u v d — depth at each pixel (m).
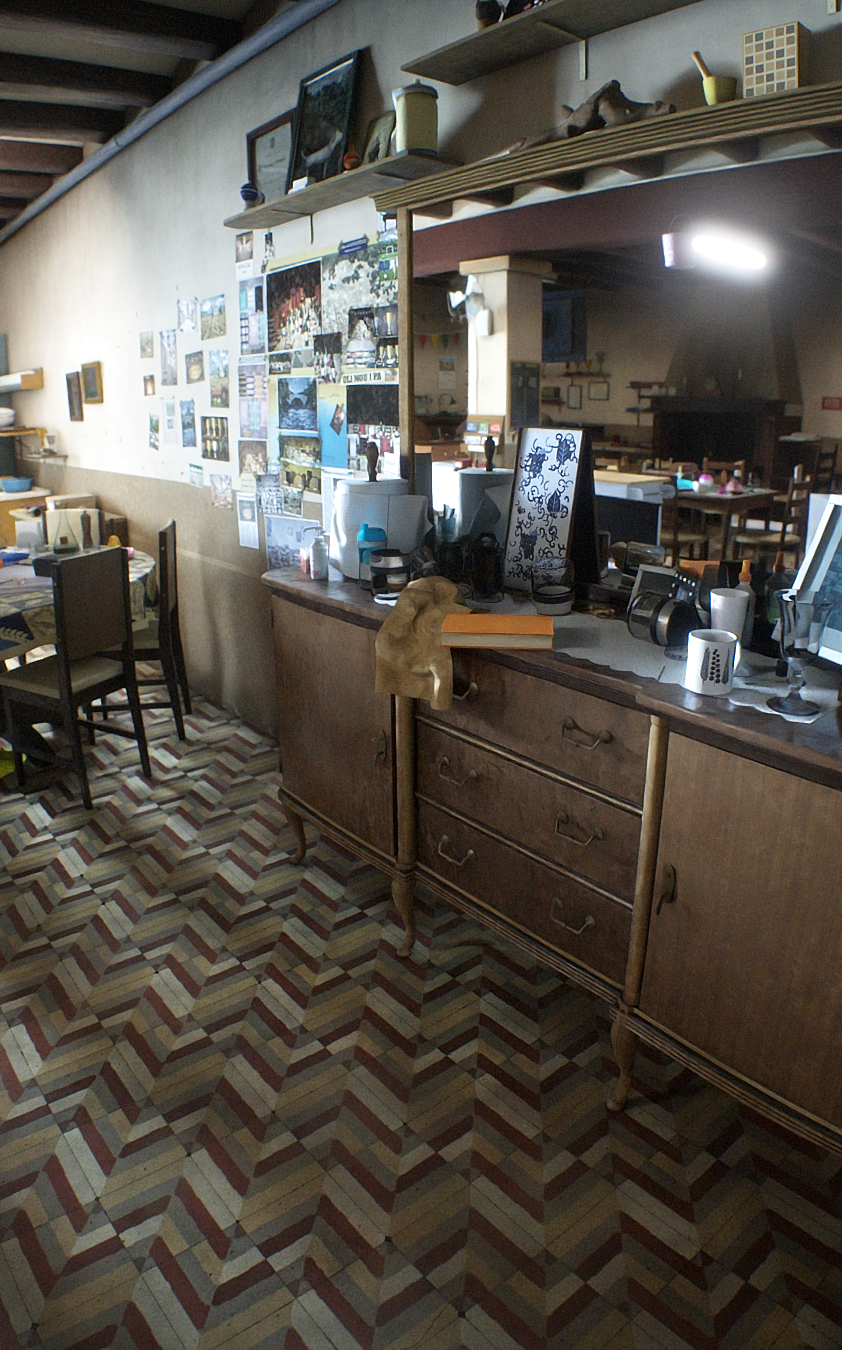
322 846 2.768
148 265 3.892
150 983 2.071
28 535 3.934
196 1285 1.265
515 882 1.844
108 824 2.891
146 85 3.364
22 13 2.436
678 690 1.428
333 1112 1.673
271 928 2.321
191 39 2.825
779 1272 1.253
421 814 2.077
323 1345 1.167
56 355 5.221
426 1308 1.236
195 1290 1.255
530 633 1.655
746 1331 1.153
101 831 2.840
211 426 3.624
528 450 2.124
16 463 6.444
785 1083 1.310
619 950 1.631
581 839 1.664
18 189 4.754
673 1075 1.749
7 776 3.248
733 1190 1.437
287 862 2.668
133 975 2.099
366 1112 1.674
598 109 1.728
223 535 3.707
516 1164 1.535
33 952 2.169
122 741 3.612
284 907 2.423
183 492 3.966
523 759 1.756
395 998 2.036
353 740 2.179
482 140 2.133
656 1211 1.407
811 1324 1.149
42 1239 1.326
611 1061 1.803
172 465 4.017
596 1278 1.279
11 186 4.720
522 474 2.141
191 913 2.383
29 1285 1.231
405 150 2.130
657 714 1.417
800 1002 1.269
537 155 1.878
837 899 1.195
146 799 3.083
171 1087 1.726
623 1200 1.437
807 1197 1.400
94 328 4.593
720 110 1.511
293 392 3.062
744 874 1.324
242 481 3.483
